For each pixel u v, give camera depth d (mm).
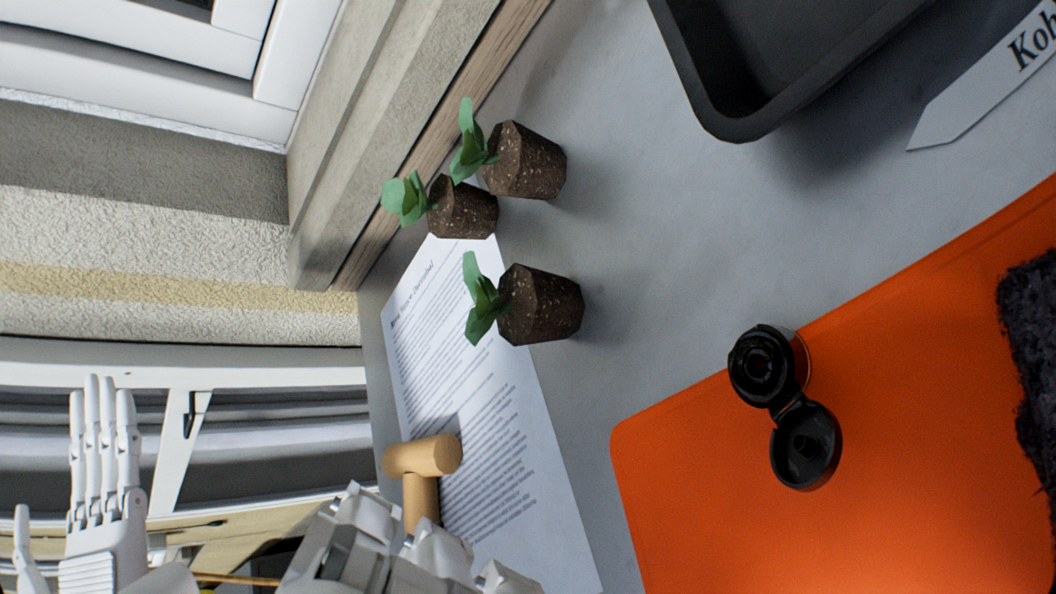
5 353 521
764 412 230
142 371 631
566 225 343
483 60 397
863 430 196
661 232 283
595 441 309
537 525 343
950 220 178
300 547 71
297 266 542
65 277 495
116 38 441
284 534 2204
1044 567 138
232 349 709
